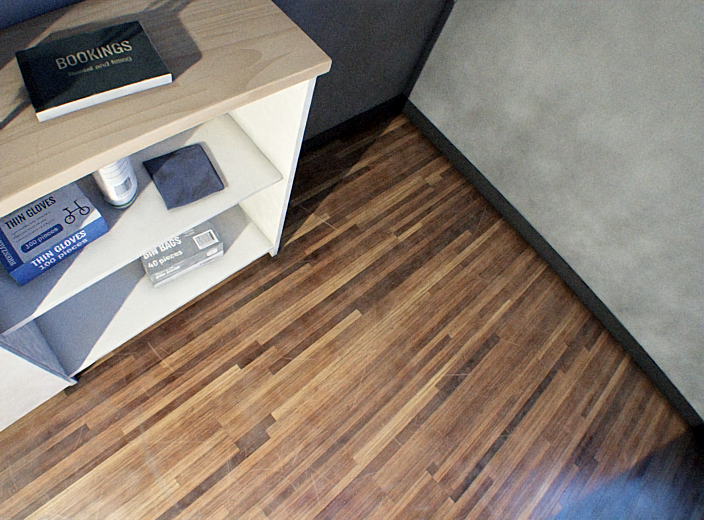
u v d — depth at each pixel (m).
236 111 1.140
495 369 1.604
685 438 1.707
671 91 1.189
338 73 1.504
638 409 1.704
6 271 0.838
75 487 1.082
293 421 1.330
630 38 1.197
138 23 0.677
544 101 1.527
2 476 1.032
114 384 1.231
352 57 1.481
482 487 1.395
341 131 1.883
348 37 1.367
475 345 1.626
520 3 1.390
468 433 1.466
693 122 1.186
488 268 1.805
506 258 1.857
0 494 1.010
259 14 0.790
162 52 0.685
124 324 1.234
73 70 0.601
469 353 1.604
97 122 0.594
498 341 1.662
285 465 1.267
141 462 1.162
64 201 0.871
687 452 1.678
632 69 1.242
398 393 1.462
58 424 1.138
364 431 1.376
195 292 1.336
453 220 1.869
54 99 0.571
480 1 1.492
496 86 1.641
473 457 1.433
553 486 1.460
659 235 1.456
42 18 0.651
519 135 1.683
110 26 0.681
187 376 1.302
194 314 1.391
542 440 1.528
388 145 1.959
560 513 1.421
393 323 1.573
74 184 0.894
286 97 0.922
